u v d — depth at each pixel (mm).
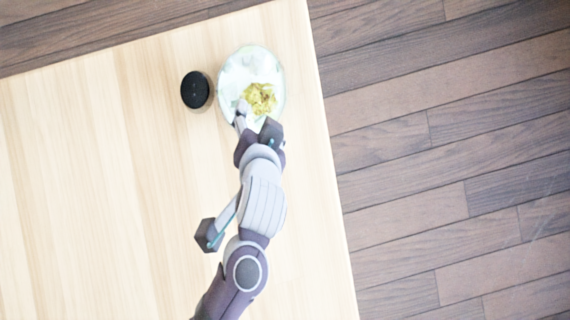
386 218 1935
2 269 1068
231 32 1064
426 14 1924
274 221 685
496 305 1942
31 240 1067
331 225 1071
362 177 1932
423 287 1939
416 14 1924
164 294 1071
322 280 1073
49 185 1066
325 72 1925
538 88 1931
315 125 1068
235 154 784
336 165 1930
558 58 1930
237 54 949
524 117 1932
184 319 1072
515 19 1926
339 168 1931
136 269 1070
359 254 1936
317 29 1922
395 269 1938
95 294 1070
